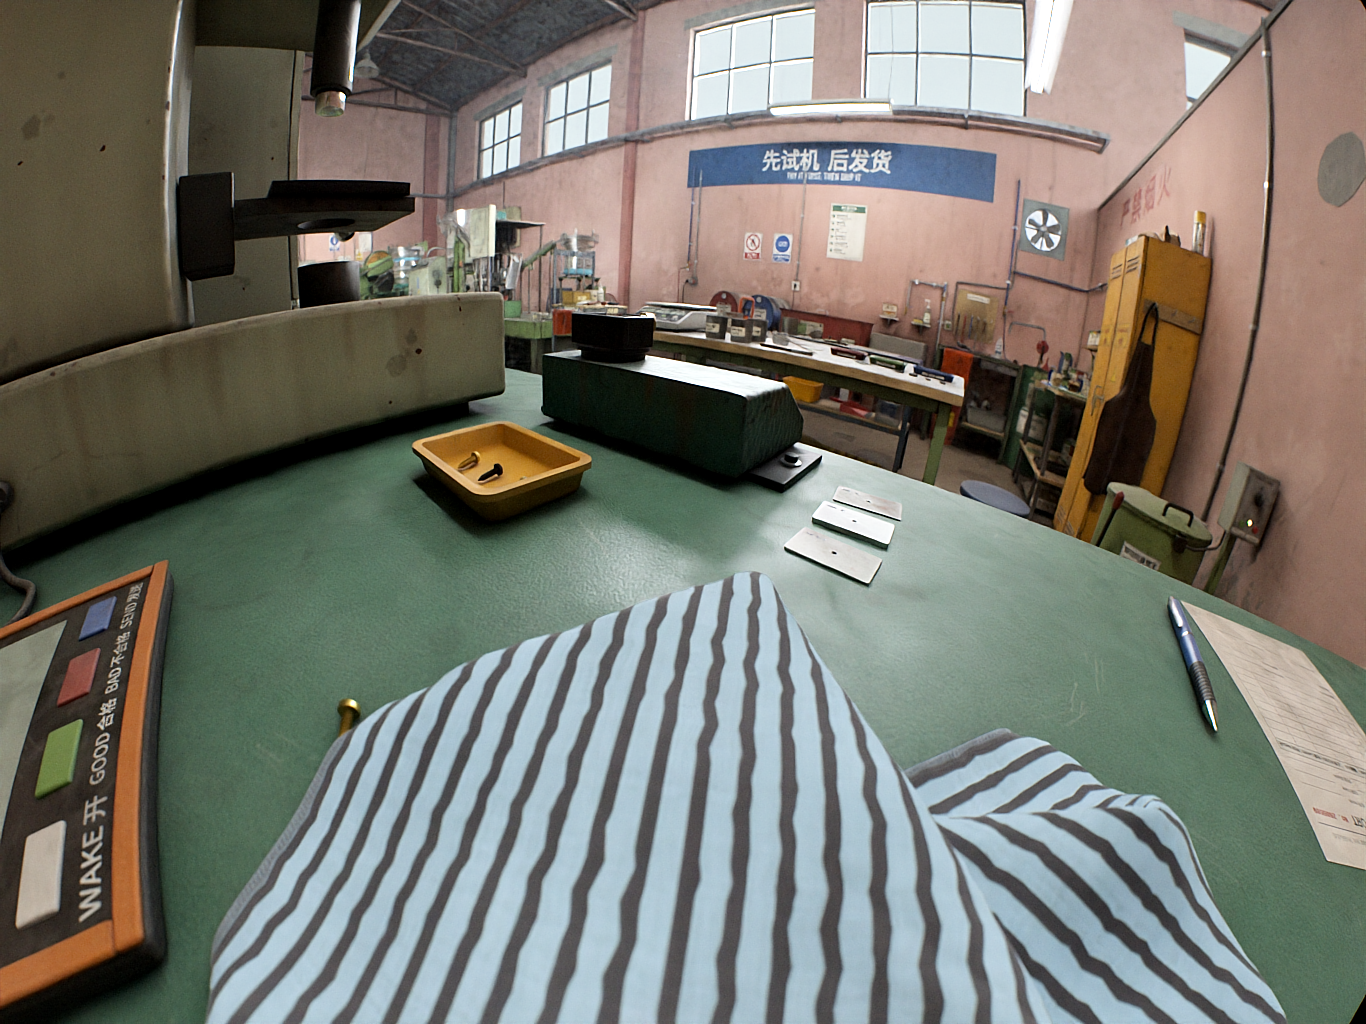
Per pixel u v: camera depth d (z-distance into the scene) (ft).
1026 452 9.099
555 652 0.405
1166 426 4.238
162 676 0.339
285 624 0.476
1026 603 0.637
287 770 0.309
